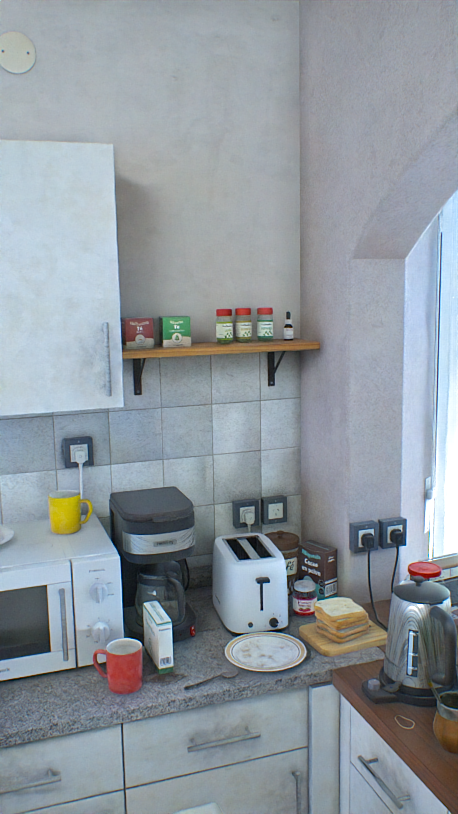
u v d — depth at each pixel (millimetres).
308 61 2113
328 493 2189
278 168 2195
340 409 2080
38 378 1750
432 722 1574
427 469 2735
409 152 1679
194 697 1690
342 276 2015
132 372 2144
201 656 1866
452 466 2823
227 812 1784
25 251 1699
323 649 1855
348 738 1789
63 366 1764
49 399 1765
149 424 2182
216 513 2291
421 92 1621
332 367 2108
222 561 2000
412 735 1531
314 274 2173
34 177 1682
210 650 1896
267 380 2280
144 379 2158
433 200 1834
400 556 2173
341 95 1950
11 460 2072
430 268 2604
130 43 2012
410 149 1675
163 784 1718
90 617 1787
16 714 1631
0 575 1704
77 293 1750
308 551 2171
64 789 1642
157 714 1666
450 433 2777
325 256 2100
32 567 1731
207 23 2069
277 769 1811
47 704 1667
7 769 1594
